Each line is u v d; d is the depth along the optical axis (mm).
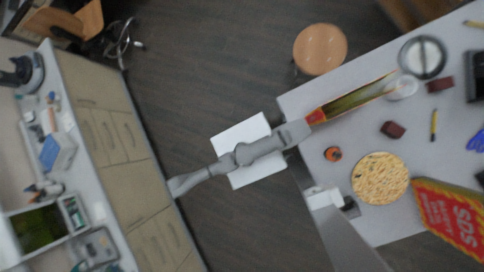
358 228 806
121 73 2025
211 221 1888
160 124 1942
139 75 1961
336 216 401
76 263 1285
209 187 1858
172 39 1819
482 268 1268
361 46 1391
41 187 1220
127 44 1775
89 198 1219
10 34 1463
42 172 1329
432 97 682
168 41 1833
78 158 1212
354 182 786
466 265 1302
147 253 1311
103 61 2083
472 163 660
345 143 792
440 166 695
